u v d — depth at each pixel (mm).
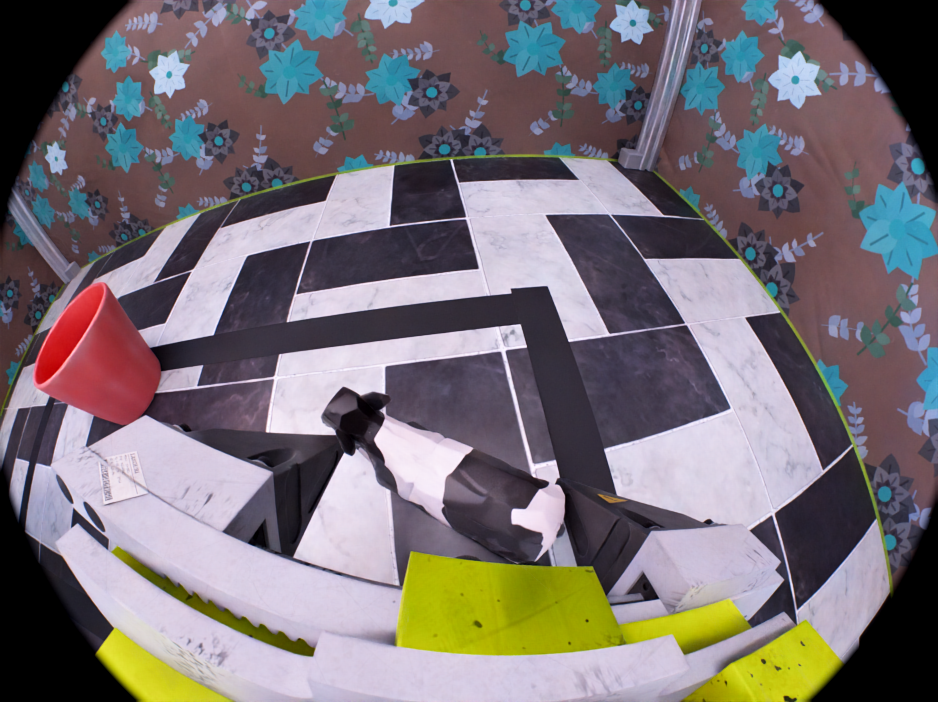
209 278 277
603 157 437
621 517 80
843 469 150
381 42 261
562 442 185
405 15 238
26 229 181
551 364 217
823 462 158
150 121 227
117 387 147
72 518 110
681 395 202
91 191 246
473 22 257
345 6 212
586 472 174
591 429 189
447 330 234
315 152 363
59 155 162
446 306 247
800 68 128
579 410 197
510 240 298
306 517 80
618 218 332
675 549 58
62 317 127
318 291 259
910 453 92
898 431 109
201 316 244
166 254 315
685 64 274
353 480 170
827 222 173
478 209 331
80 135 169
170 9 122
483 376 212
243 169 348
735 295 266
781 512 143
